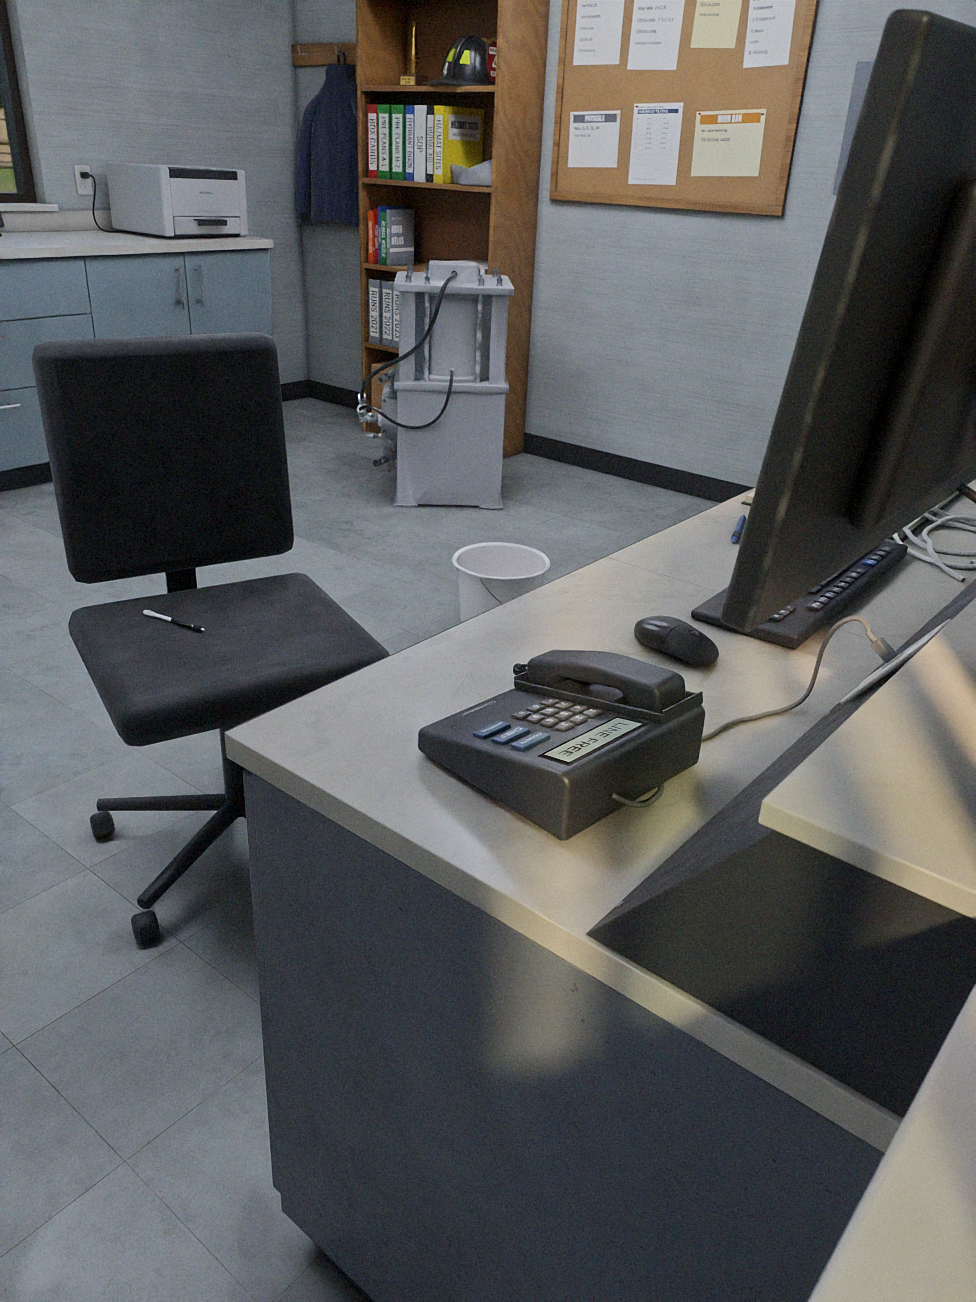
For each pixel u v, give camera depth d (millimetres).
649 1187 812
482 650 1208
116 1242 1321
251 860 1071
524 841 876
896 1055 626
